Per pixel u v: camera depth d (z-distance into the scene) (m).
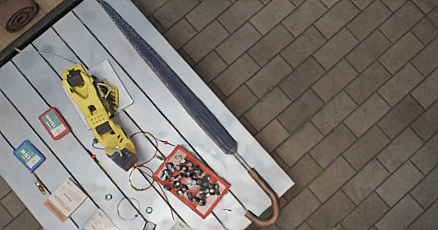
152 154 1.354
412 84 2.092
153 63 1.349
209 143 1.358
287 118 2.073
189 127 1.365
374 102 2.082
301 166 2.043
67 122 1.368
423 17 2.136
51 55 1.397
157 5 2.149
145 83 1.383
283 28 2.131
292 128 2.067
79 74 1.133
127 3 1.419
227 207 1.332
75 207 1.312
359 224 2.007
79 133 1.363
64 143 1.360
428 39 2.121
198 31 2.131
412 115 2.073
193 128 1.364
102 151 1.356
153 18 2.141
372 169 2.040
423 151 2.050
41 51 1.399
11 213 2.020
